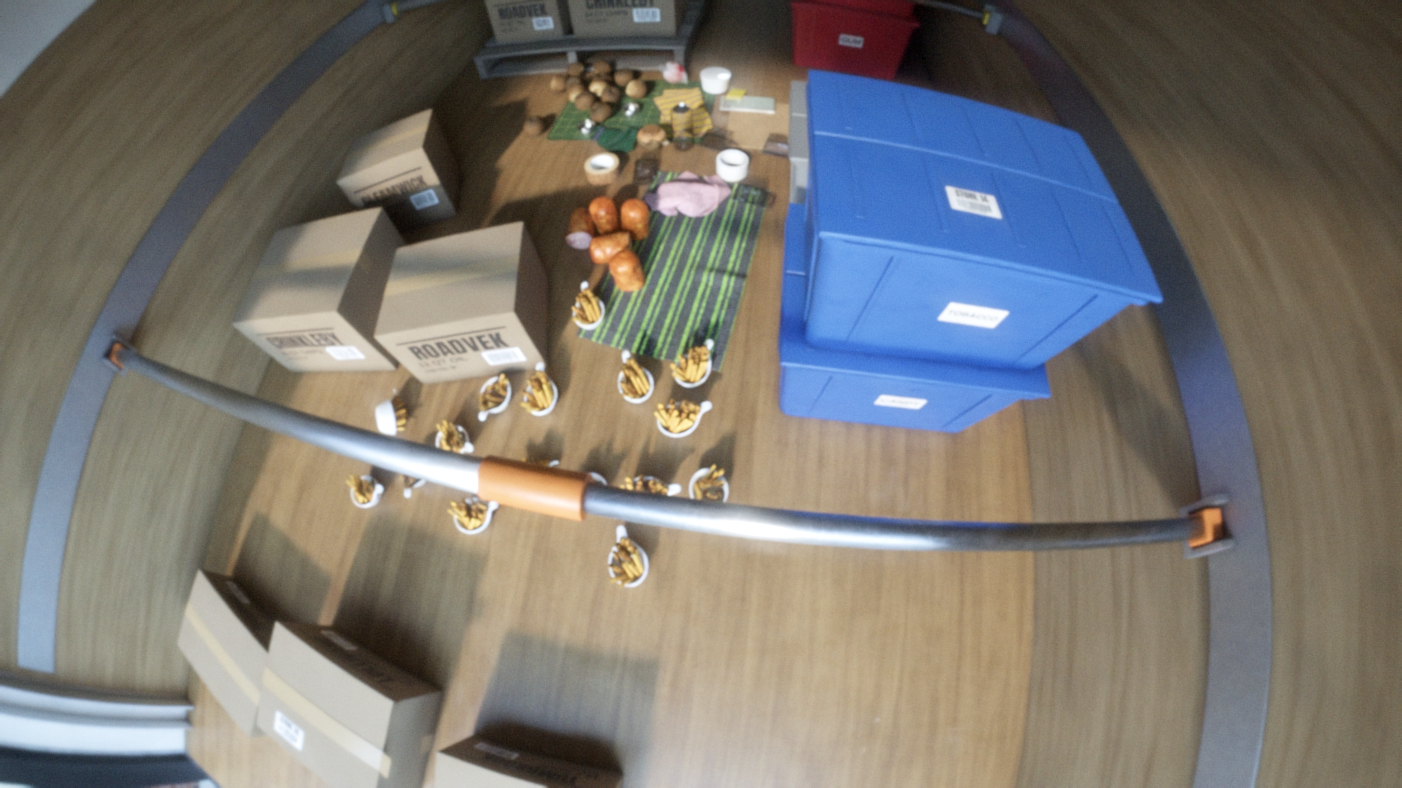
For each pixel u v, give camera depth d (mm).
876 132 608
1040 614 821
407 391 1139
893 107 644
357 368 1155
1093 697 559
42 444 345
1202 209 486
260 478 1005
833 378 851
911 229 517
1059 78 873
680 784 720
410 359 1033
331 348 1050
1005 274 517
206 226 855
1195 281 512
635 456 1059
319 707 588
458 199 1475
